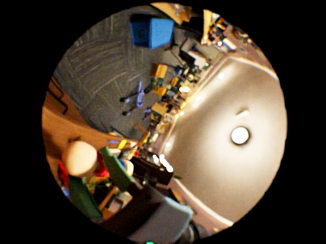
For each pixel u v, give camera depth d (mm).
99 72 365
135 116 1992
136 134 3250
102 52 227
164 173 1129
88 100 420
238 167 483
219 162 867
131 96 1080
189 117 3755
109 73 487
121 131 1576
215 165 907
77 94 259
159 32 300
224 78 1708
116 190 304
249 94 624
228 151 813
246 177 271
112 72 514
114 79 612
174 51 1359
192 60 945
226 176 575
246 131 590
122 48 364
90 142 143
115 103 898
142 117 2744
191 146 2067
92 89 406
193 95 5363
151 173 1067
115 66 490
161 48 870
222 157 868
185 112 5220
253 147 388
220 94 1750
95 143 171
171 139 4824
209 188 676
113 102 842
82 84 263
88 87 346
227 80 1499
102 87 519
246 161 408
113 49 294
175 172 1943
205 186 772
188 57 918
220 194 432
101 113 706
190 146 2122
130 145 702
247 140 536
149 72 1227
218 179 664
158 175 1084
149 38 329
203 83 3964
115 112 1012
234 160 614
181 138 3237
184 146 2507
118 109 1053
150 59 922
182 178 1464
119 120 1260
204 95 3118
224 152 885
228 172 589
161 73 1425
